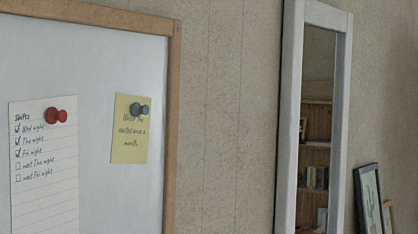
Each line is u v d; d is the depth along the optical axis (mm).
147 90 871
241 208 1164
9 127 660
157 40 885
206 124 1036
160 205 914
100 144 790
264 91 1223
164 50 901
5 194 661
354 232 1792
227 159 1106
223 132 1088
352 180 1749
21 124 674
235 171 1135
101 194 797
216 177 1075
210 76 1039
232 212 1134
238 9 1112
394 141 2139
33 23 682
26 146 682
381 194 1906
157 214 908
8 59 655
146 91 869
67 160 738
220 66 1066
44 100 701
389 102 2053
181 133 972
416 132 2432
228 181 1114
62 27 721
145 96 867
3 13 646
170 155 915
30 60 681
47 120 699
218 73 1062
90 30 762
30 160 688
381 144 1995
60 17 706
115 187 821
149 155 883
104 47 787
